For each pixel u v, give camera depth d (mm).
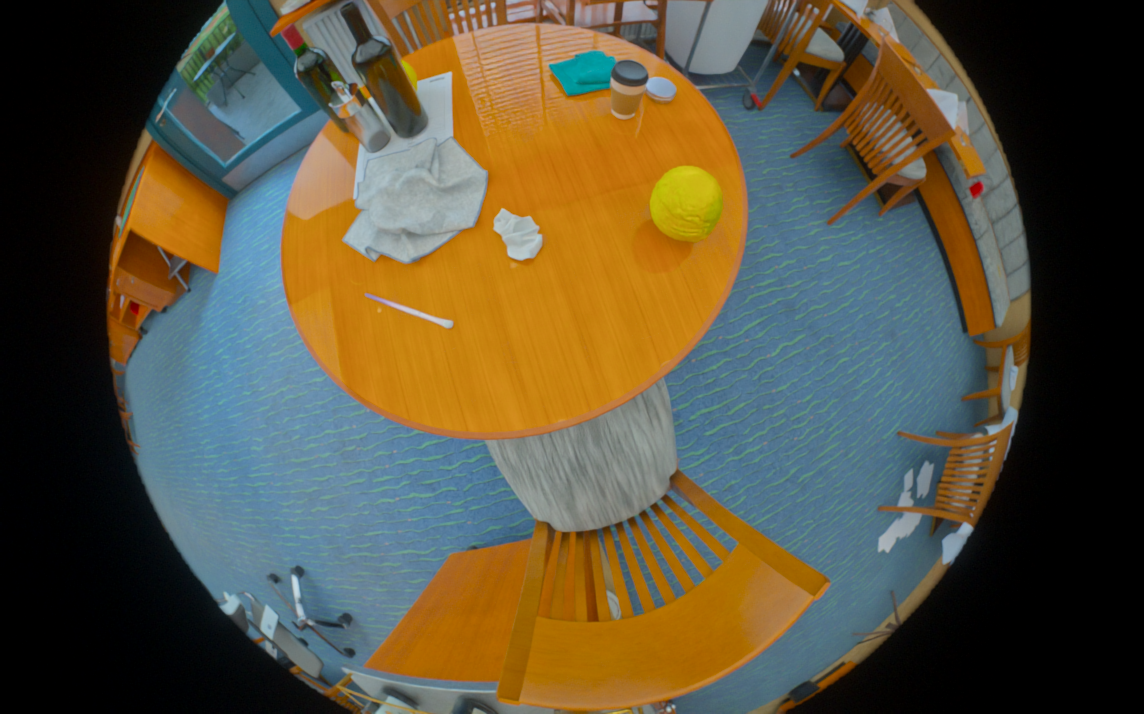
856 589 888
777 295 1255
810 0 765
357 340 472
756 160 1408
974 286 1016
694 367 1195
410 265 498
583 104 569
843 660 644
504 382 458
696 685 210
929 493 977
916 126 645
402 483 1099
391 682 253
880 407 1130
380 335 474
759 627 254
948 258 1248
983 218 882
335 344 470
